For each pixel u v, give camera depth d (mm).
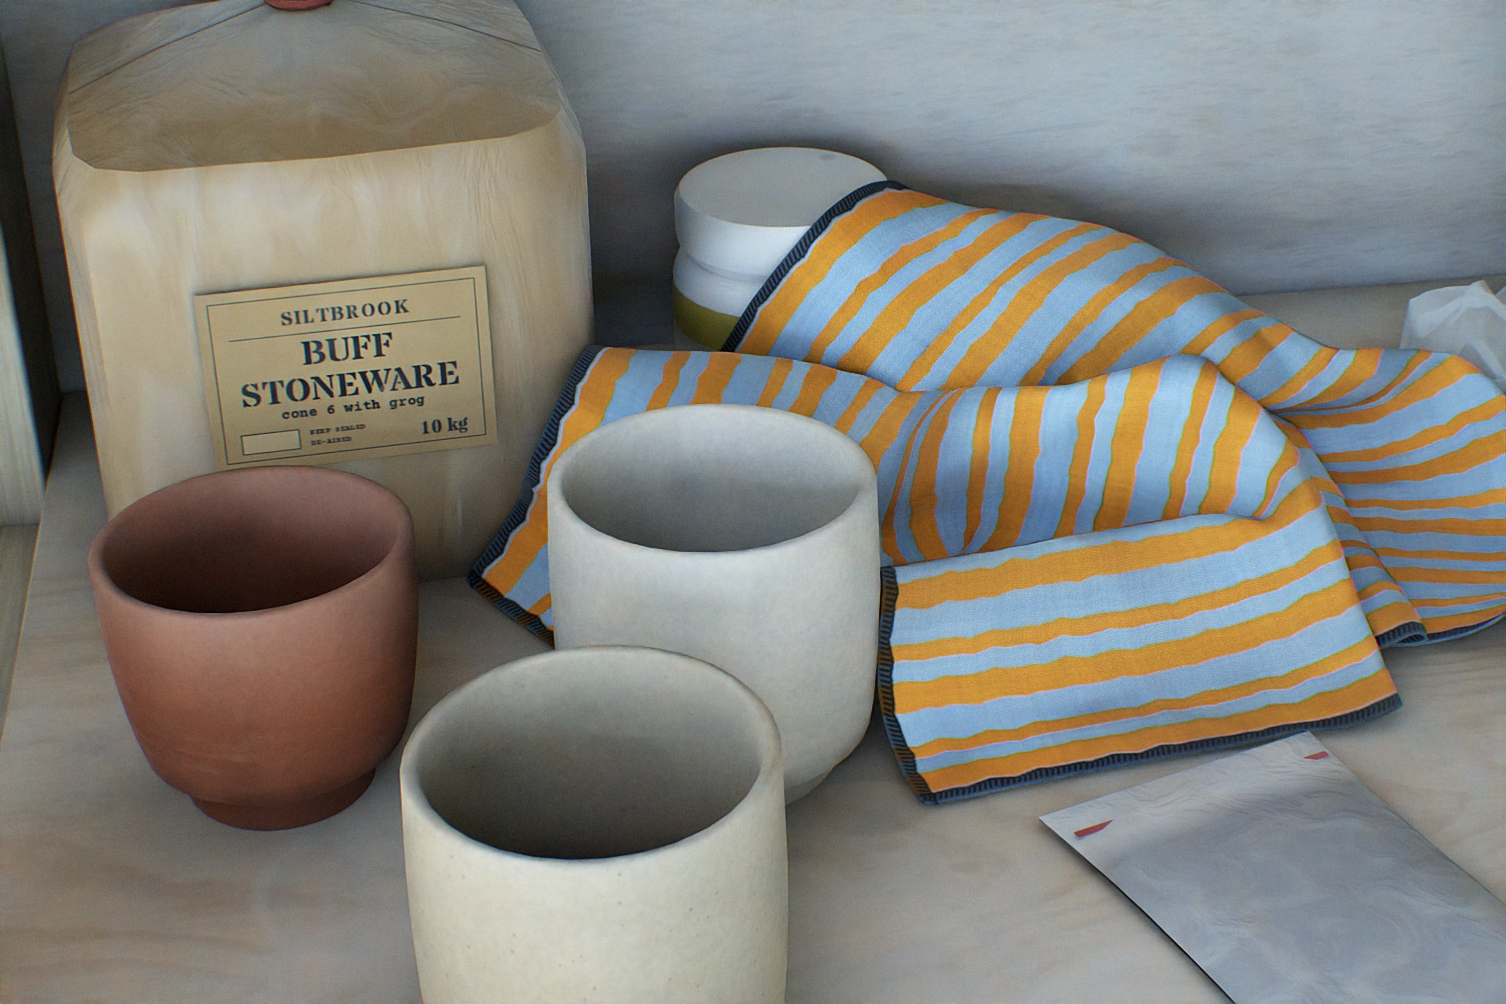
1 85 819
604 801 598
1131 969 615
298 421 731
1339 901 622
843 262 801
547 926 518
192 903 643
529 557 760
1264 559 722
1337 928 614
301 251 708
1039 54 891
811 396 774
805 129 891
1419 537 787
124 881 651
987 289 803
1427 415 821
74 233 706
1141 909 632
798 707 647
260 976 618
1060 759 687
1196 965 613
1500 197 946
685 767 588
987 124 900
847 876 648
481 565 764
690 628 628
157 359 716
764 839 535
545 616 752
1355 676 708
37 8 830
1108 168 916
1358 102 918
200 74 722
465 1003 539
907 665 698
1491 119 930
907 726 695
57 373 892
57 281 875
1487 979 600
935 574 692
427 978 551
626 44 866
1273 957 607
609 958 521
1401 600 738
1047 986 610
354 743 652
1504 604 742
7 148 820
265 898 644
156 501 674
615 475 688
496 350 736
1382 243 947
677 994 530
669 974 527
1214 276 943
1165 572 724
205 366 716
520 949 523
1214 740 694
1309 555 718
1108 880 642
